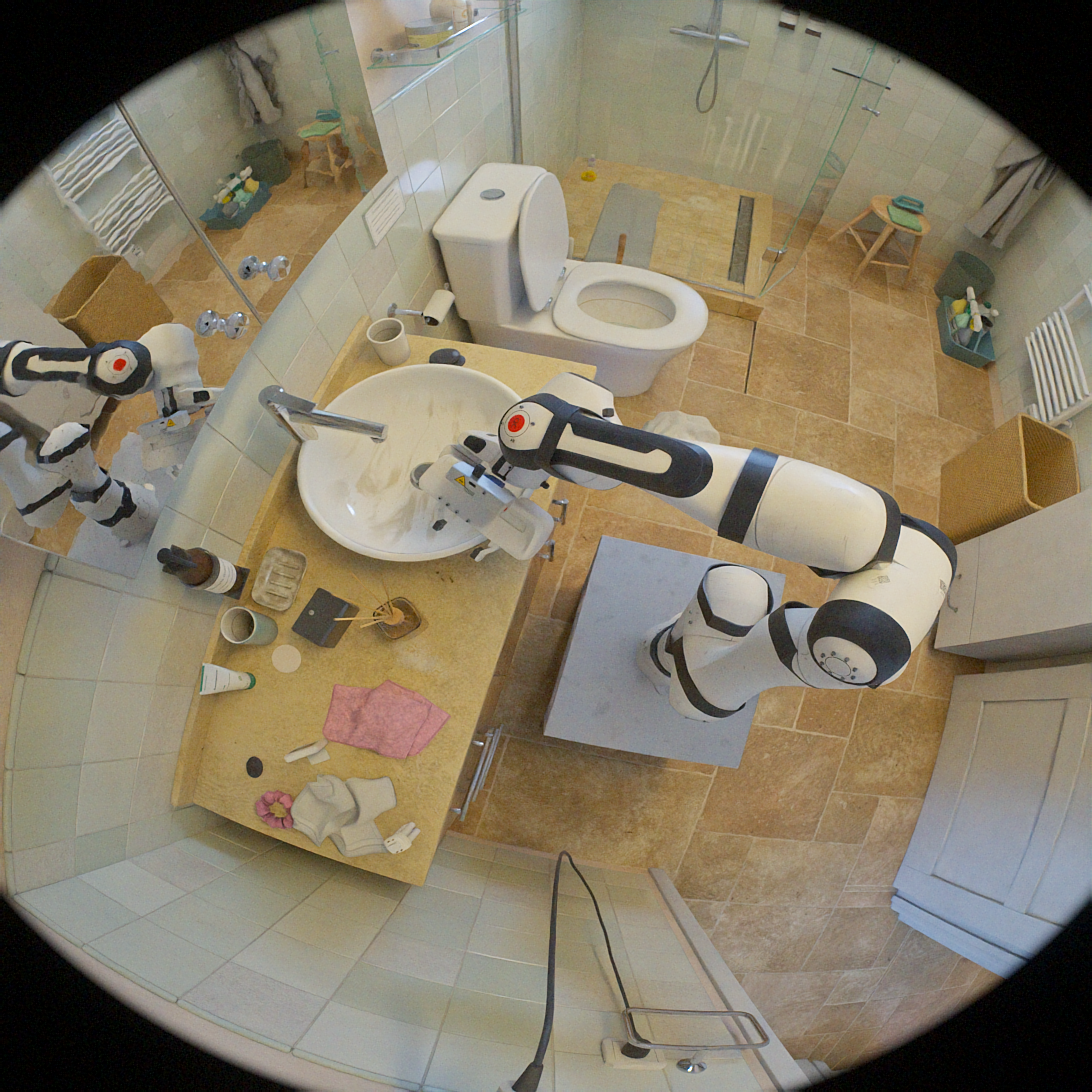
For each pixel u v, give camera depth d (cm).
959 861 126.7
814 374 204.7
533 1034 54.3
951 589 166.3
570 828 162.6
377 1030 47.3
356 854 86.8
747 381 207.5
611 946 93.4
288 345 90.0
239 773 92.0
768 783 165.7
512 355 114.2
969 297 190.9
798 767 166.9
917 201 174.5
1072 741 102.5
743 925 151.4
